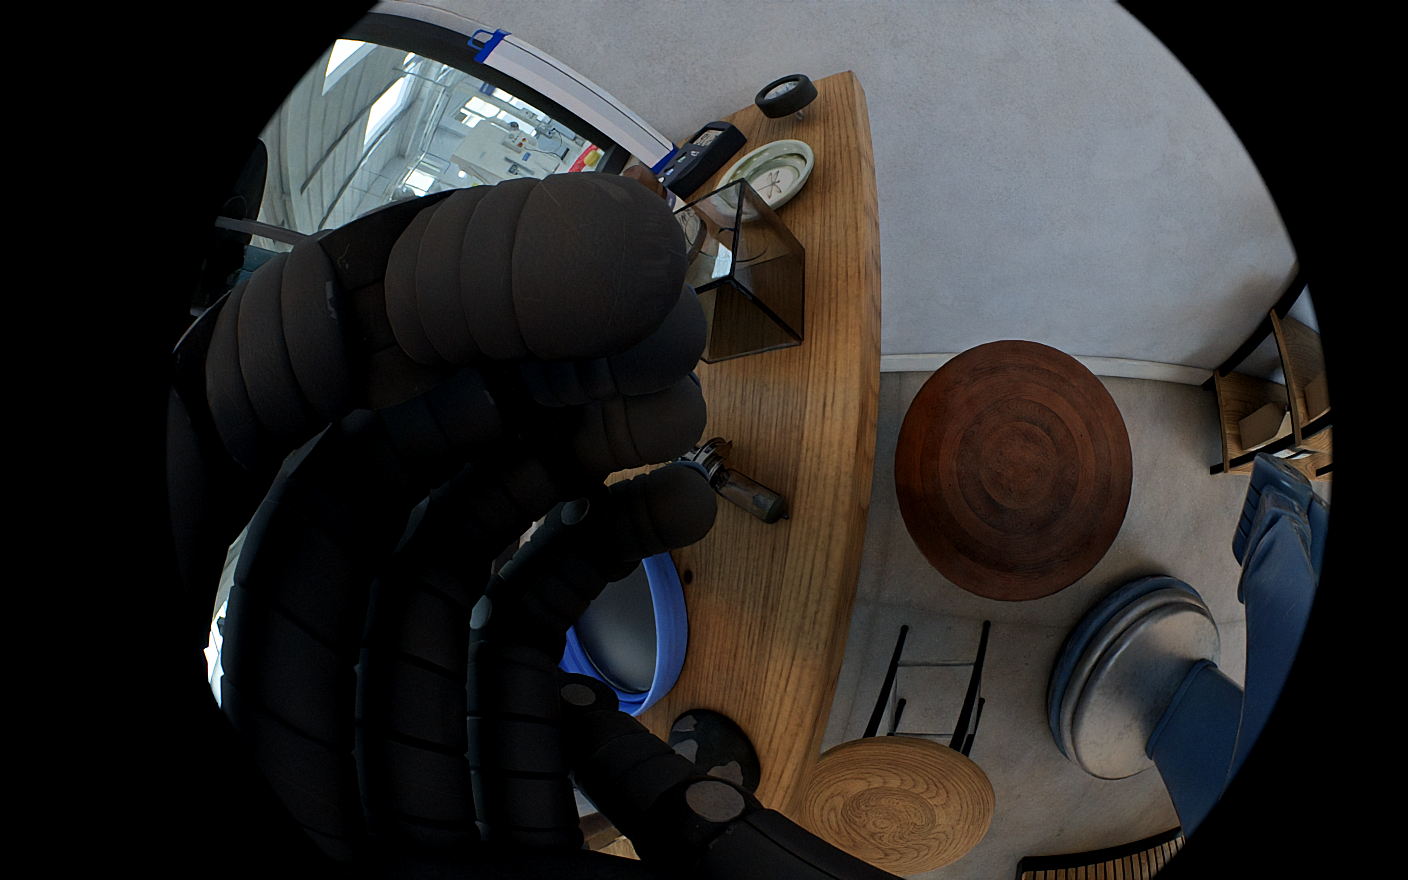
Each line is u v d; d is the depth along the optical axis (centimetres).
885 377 121.2
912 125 32.1
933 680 93.1
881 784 35.4
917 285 71.0
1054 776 56.0
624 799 5.1
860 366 19.7
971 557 37.1
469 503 5.6
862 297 20.2
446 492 5.4
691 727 19.4
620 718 7.6
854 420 19.4
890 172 42.2
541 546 7.6
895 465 44.6
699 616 23.0
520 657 6.2
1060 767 56.3
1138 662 40.2
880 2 14.1
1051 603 77.6
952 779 30.1
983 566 36.0
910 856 27.8
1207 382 46.0
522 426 5.1
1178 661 31.2
